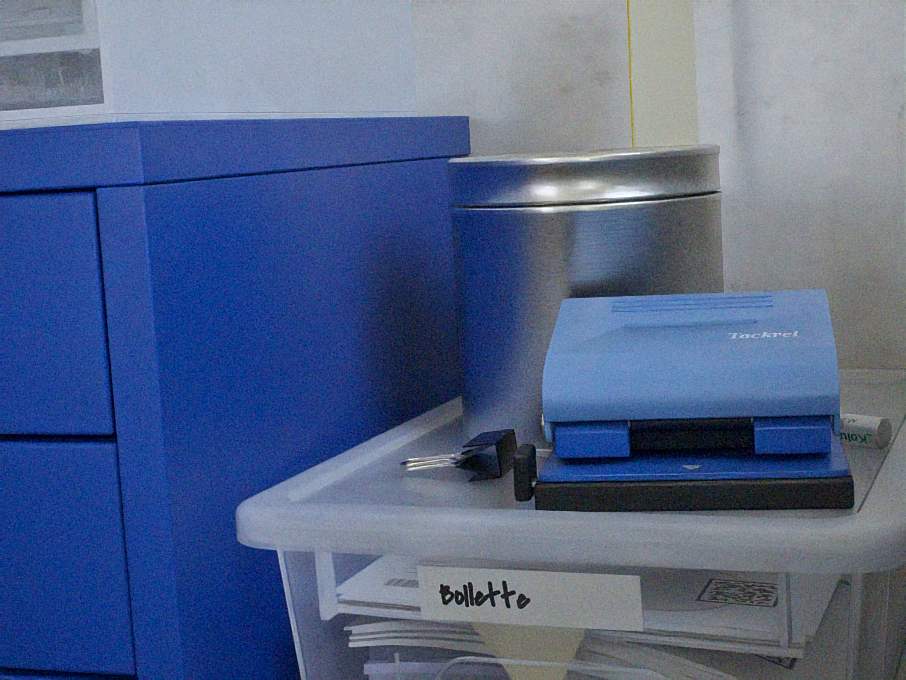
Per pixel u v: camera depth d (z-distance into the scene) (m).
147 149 0.625
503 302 0.748
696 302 0.697
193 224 0.663
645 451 0.669
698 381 0.629
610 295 0.730
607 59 1.002
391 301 0.884
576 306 0.710
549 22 1.010
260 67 0.766
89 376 0.644
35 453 0.659
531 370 0.743
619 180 0.724
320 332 0.788
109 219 0.630
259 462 0.720
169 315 0.642
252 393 0.714
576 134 1.014
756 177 0.982
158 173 0.633
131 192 0.626
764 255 0.987
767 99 0.974
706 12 0.978
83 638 0.664
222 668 0.682
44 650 0.671
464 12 1.027
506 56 1.022
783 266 0.984
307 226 0.775
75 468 0.654
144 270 0.629
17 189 0.641
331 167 0.808
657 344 0.655
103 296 0.640
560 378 0.640
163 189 0.639
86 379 0.645
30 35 0.724
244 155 0.708
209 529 0.672
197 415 0.664
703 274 0.753
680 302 0.699
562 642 0.649
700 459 0.646
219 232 0.686
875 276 0.968
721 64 0.980
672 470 0.629
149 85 0.662
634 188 0.726
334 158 0.806
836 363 0.623
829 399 0.618
